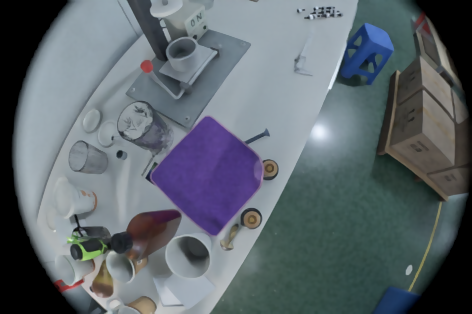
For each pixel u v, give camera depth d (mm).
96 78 514
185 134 473
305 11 602
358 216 1215
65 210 312
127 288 370
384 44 1074
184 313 359
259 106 492
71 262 292
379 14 1848
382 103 1450
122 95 507
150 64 344
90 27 375
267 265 1144
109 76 529
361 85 1492
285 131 475
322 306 1046
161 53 476
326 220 1215
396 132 1186
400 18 1895
